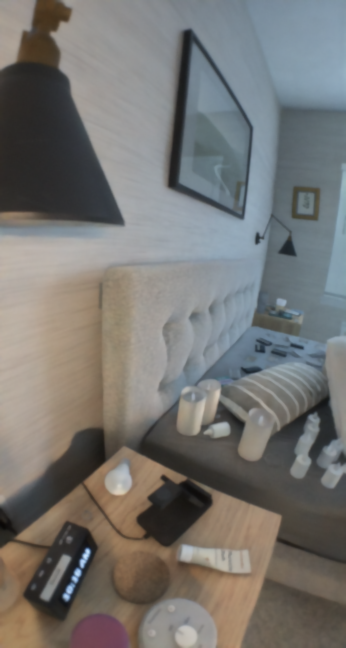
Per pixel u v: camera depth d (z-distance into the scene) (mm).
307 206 2459
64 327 620
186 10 603
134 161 670
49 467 663
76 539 345
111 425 751
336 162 2180
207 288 1038
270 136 1996
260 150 1779
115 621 167
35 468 615
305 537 592
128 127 606
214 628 239
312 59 1343
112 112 542
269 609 578
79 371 702
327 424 900
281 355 1512
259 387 922
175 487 426
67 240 561
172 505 493
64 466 720
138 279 624
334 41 1088
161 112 697
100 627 159
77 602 287
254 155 1661
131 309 630
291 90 1854
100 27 402
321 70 1441
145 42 529
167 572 355
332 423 905
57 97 142
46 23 130
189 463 749
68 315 623
